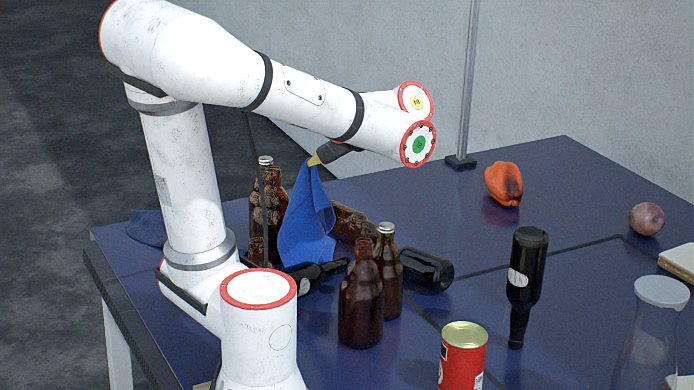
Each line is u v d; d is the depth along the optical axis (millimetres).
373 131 1440
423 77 3501
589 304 1842
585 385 1612
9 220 3894
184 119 1365
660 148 2498
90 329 3214
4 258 3619
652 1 2433
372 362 1654
